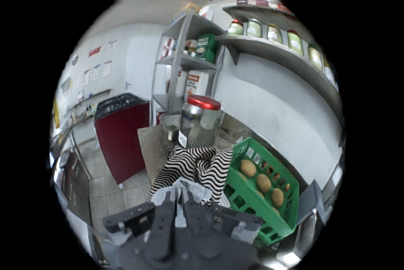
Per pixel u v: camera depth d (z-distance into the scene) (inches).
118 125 26.59
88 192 19.01
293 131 13.97
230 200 9.78
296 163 13.59
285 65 9.99
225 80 27.44
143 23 27.43
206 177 9.67
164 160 14.49
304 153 11.31
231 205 9.73
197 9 12.53
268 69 15.34
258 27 7.81
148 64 54.56
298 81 9.05
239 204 10.53
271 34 6.20
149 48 46.19
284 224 3.74
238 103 26.00
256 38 9.01
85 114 31.51
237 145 13.20
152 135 18.71
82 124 32.33
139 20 20.92
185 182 5.05
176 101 34.72
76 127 25.32
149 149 15.46
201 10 12.55
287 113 14.65
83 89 20.70
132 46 35.45
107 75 37.01
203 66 27.95
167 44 24.16
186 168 9.14
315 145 7.80
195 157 12.47
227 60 24.36
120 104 27.78
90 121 40.44
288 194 9.82
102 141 21.65
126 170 36.52
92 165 33.29
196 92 30.35
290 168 14.35
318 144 6.74
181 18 12.77
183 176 9.50
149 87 66.55
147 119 38.03
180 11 14.04
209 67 27.07
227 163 9.62
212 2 12.36
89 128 41.44
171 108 24.92
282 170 11.57
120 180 34.17
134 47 37.25
